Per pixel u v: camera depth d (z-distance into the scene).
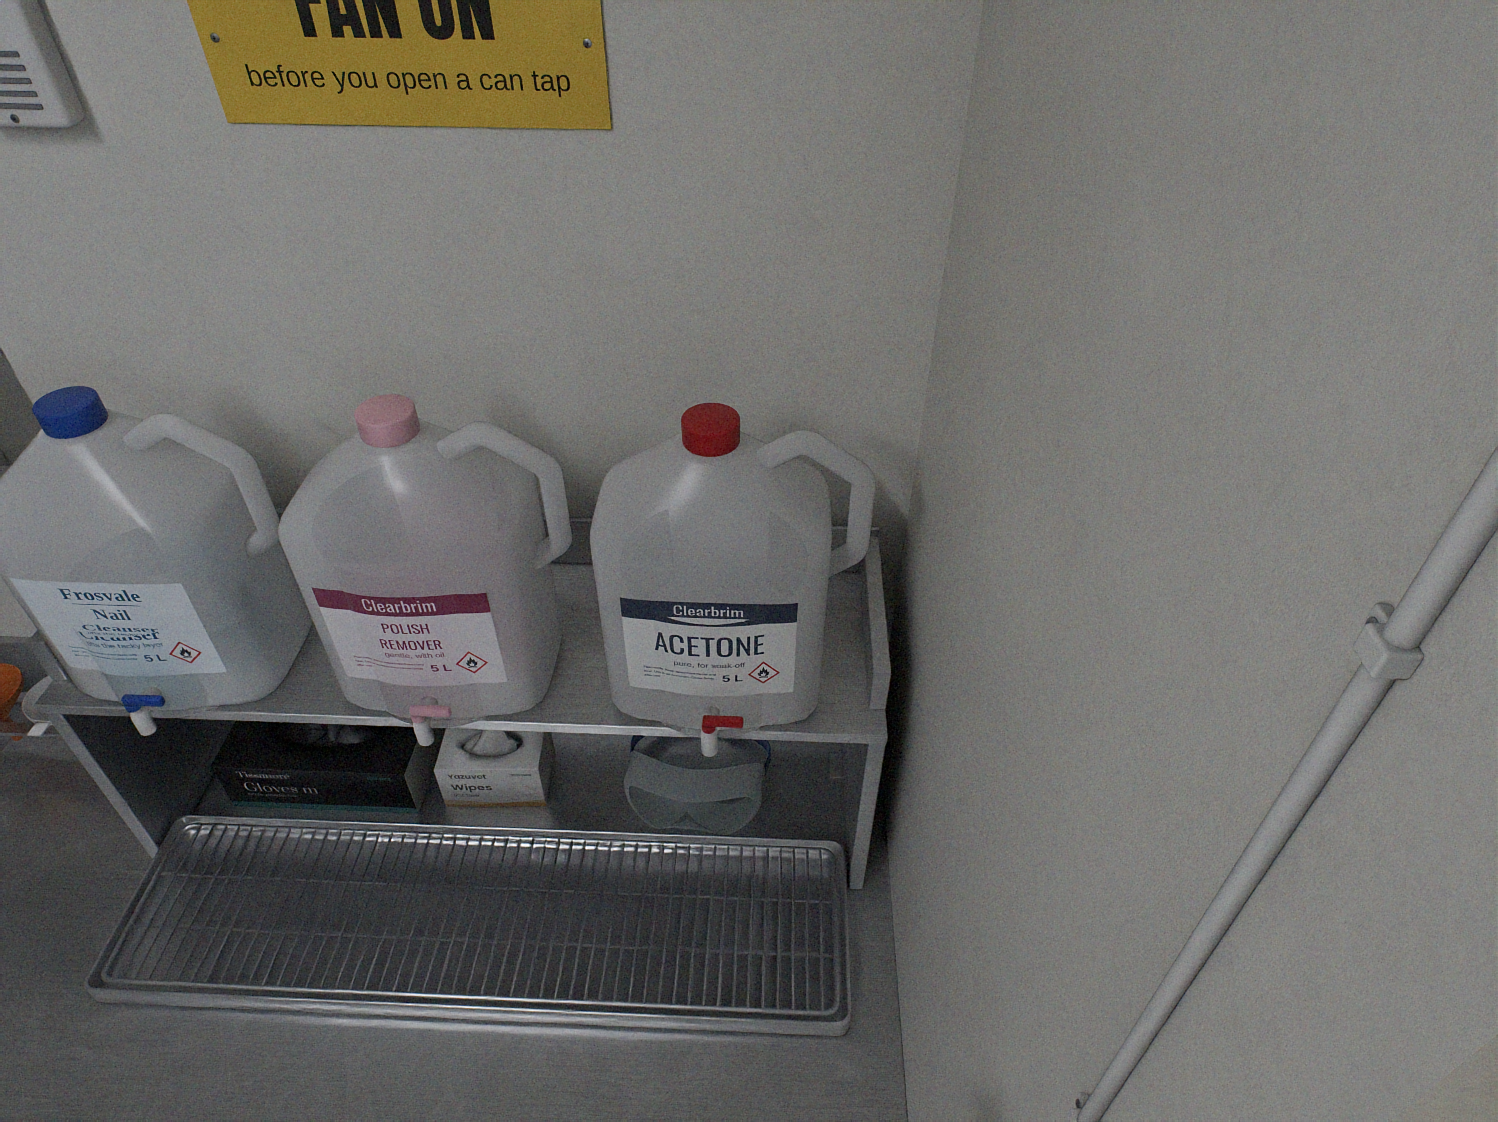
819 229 0.789
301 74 0.724
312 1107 0.864
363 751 1.066
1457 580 0.186
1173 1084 0.312
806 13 0.686
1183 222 0.325
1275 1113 0.250
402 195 0.786
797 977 0.949
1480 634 0.182
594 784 1.123
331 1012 0.920
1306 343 0.246
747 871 1.036
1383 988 0.208
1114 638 0.378
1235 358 0.284
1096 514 0.404
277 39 0.709
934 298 0.825
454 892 1.016
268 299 0.853
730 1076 0.884
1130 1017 0.350
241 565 0.807
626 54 0.709
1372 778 0.214
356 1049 0.901
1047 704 0.467
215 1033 0.912
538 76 0.718
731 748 1.163
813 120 0.733
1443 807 0.191
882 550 1.014
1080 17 0.448
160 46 0.719
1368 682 0.206
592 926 0.988
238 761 1.055
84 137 0.766
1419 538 0.201
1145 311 0.356
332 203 0.793
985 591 0.611
